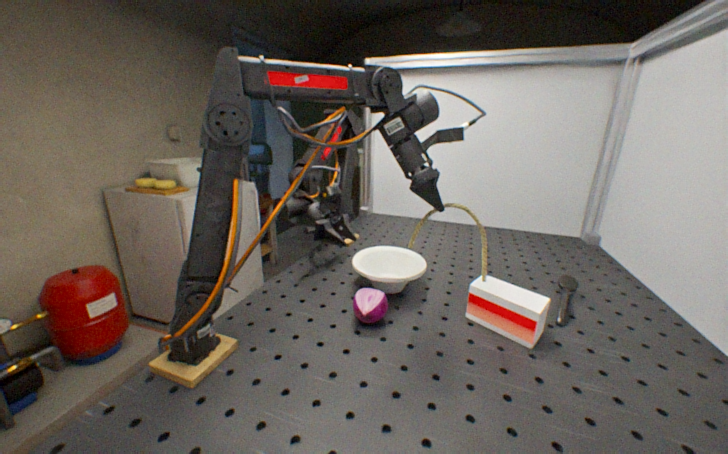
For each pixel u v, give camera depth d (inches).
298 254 110.52
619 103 35.80
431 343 20.11
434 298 25.64
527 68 39.28
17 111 49.67
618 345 20.40
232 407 15.11
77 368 52.37
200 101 84.47
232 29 93.17
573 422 14.79
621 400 16.13
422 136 46.23
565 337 21.08
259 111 175.67
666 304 25.66
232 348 18.69
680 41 28.07
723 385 17.28
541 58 37.22
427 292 26.58
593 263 33.69
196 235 15.60
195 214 15.28
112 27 61.69
